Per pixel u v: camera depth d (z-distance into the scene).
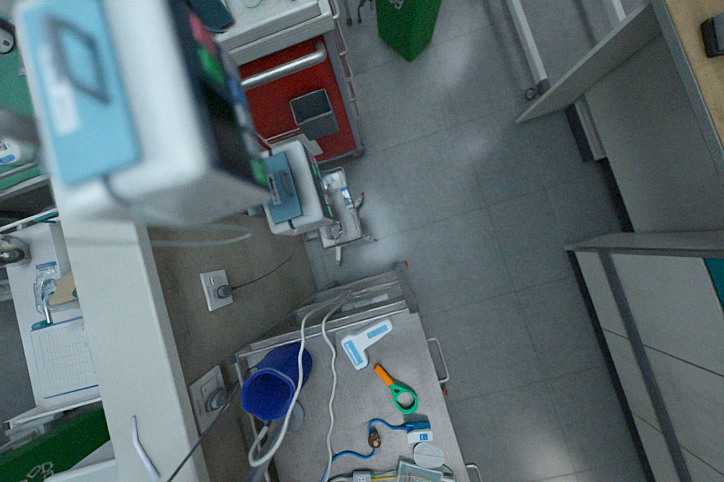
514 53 1.378
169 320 0.472
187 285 0.565
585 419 1.287
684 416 0.923
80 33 0.143
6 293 1.499
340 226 0.785
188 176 0.152
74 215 0.158
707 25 0.604
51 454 1.259
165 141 0.148
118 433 0.446
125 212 0.171
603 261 1.058
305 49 0.594
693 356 0.831
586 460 1.280
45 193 0.679
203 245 0.653
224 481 0.509
